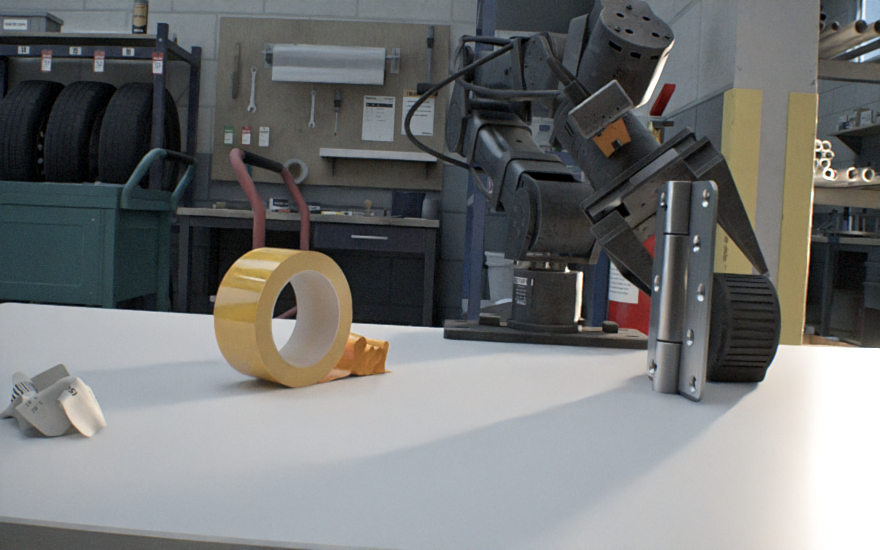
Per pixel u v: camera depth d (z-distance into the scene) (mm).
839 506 339
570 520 314
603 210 664
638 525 311
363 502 323
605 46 652
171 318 835
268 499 320
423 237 3640
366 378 577
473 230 2651
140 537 279
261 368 515
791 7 1518
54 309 851
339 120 4113
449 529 299
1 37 3620
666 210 572
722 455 416
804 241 1537
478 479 360
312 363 542
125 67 4143
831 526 314
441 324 4177
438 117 4102
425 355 690
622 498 342
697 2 1797
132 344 663
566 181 850
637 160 664
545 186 777
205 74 4137
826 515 327
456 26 4099
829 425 492
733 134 1530
